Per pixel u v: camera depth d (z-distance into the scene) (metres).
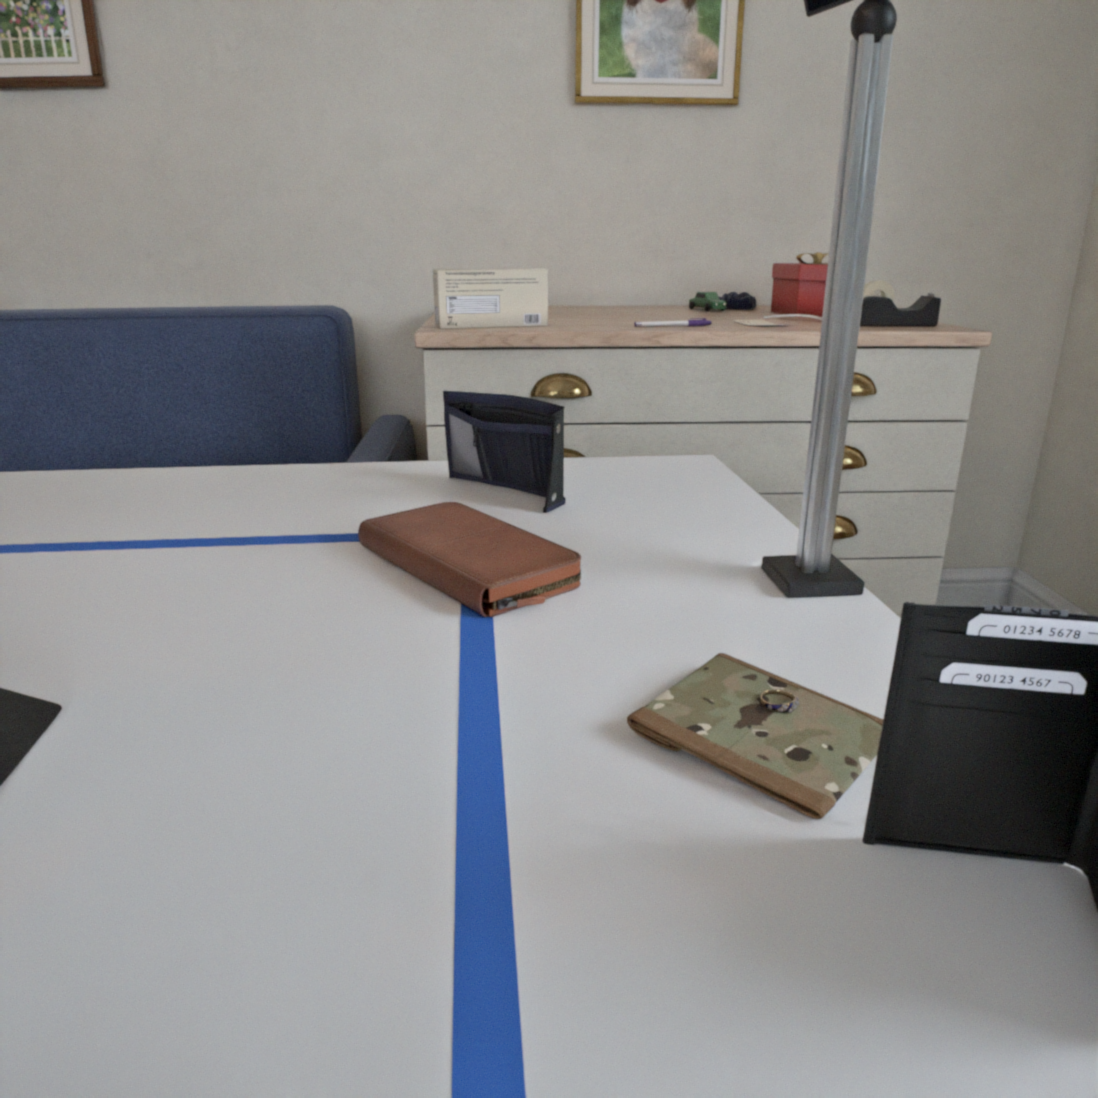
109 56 1.680
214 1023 0.272
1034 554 2.145
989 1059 0.259
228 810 0.377
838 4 0.519
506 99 1.756
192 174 1.770
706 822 0.371
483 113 1.763
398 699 0.471
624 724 0.447
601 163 1.812
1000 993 0.283
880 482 1.464
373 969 0.294
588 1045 0.266
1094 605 1.922
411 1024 0.273
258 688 0.482
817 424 0.593
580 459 0.993
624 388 1.378
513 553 0.621
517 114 1.768
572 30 1.717
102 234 1.800
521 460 0.837
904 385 1.404
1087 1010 0.276
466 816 0.374
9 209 1.770
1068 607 2.002
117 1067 0.257
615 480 0.906
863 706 0.464
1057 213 1.904
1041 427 2.089
